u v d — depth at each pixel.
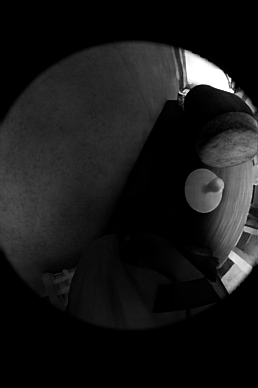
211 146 0.062
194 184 0.110
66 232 0.099
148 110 0.155
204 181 0.100
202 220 0.104
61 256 0.087
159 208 0.155
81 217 0.125
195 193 0.106
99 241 0.061
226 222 0.072
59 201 0.081
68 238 0.104
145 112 0.151
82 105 0.053
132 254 0.154
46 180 0.059
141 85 0.088
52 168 0.062
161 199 0.157
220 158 0.070
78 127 0.067
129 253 0.159
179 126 0.141
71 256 0.114
